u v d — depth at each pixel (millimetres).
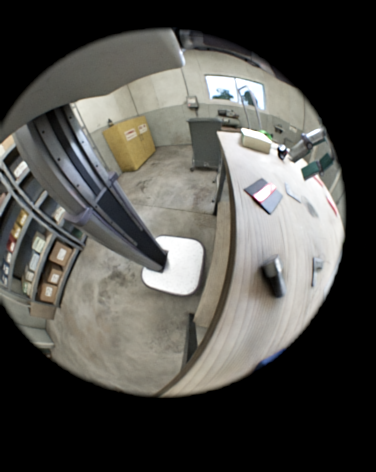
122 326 574
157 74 1030
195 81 1032
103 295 809
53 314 496
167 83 1248
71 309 657
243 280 96
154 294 769
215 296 496
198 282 560
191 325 365
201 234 1025
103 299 778
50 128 64
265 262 89
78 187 146
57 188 118
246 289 86
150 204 1458
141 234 383
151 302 724
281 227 111
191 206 1271
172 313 627
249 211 154
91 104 986
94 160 168
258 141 258
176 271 642
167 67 55
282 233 105
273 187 157
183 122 2127
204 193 1349
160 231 1165
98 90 74
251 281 90
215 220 1075
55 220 974
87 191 174
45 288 559
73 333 387
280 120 682
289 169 181
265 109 777
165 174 1838
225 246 688
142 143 2121
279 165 206
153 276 652
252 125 1350
